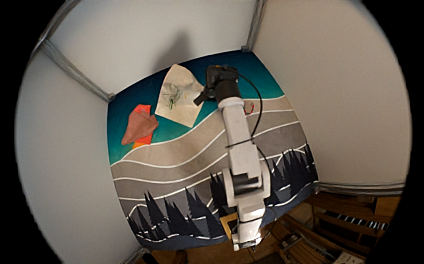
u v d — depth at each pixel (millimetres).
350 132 217
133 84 595
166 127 517
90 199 241
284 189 436
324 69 252
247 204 191
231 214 409
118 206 391
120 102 564
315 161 450
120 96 576
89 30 135
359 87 131
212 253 968
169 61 574
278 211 408
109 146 494
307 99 410
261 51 566
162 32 377
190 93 474
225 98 227
